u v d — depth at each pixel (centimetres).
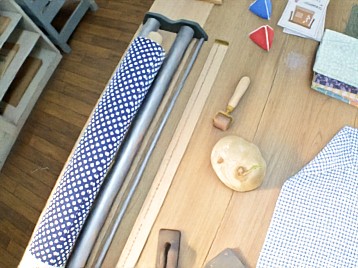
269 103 66.8
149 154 66.6
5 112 179.2
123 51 188.1
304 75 67.6
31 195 165.3
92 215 59.5
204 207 61.6
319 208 57.0
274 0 76.7
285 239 56.2
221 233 59.1
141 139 65.0
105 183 61.6
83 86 184.4
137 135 64.1
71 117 178.2
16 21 146.8
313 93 65.7
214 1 78.5
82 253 57.4
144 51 63.2
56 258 52.9
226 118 64.7
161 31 79.3
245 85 67.0
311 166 58.2
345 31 69.6
